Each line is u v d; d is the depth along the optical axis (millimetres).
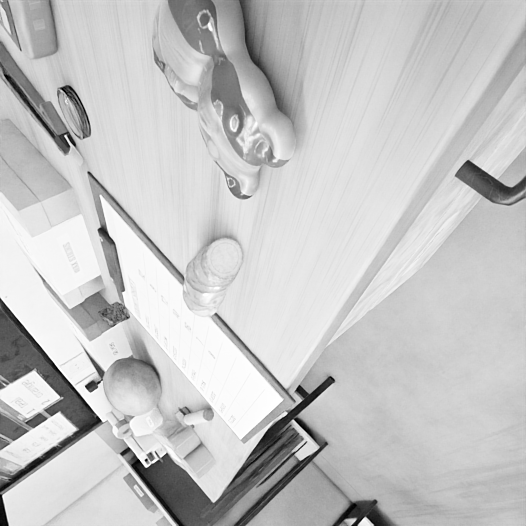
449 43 100
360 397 1685
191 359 460
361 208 152
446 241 952
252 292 259
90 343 664
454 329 1093
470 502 1542
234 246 233
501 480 1327
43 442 1353
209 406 559
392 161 131
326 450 2338
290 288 223
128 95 228
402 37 107
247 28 142
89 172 349
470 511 1580
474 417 1242
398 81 115
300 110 146
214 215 237
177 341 458
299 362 269
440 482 1617
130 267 419
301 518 2463
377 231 153
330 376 1768
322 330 225
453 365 1176
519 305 911
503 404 1123
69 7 219
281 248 206
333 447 2232
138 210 320
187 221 268
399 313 1214
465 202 296
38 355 969
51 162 420
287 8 126
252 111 142
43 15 230
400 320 1229
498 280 913
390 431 1669
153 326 502
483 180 192
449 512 1707
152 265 362
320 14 120
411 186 131
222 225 237
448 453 1457
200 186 229
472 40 97
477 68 99
